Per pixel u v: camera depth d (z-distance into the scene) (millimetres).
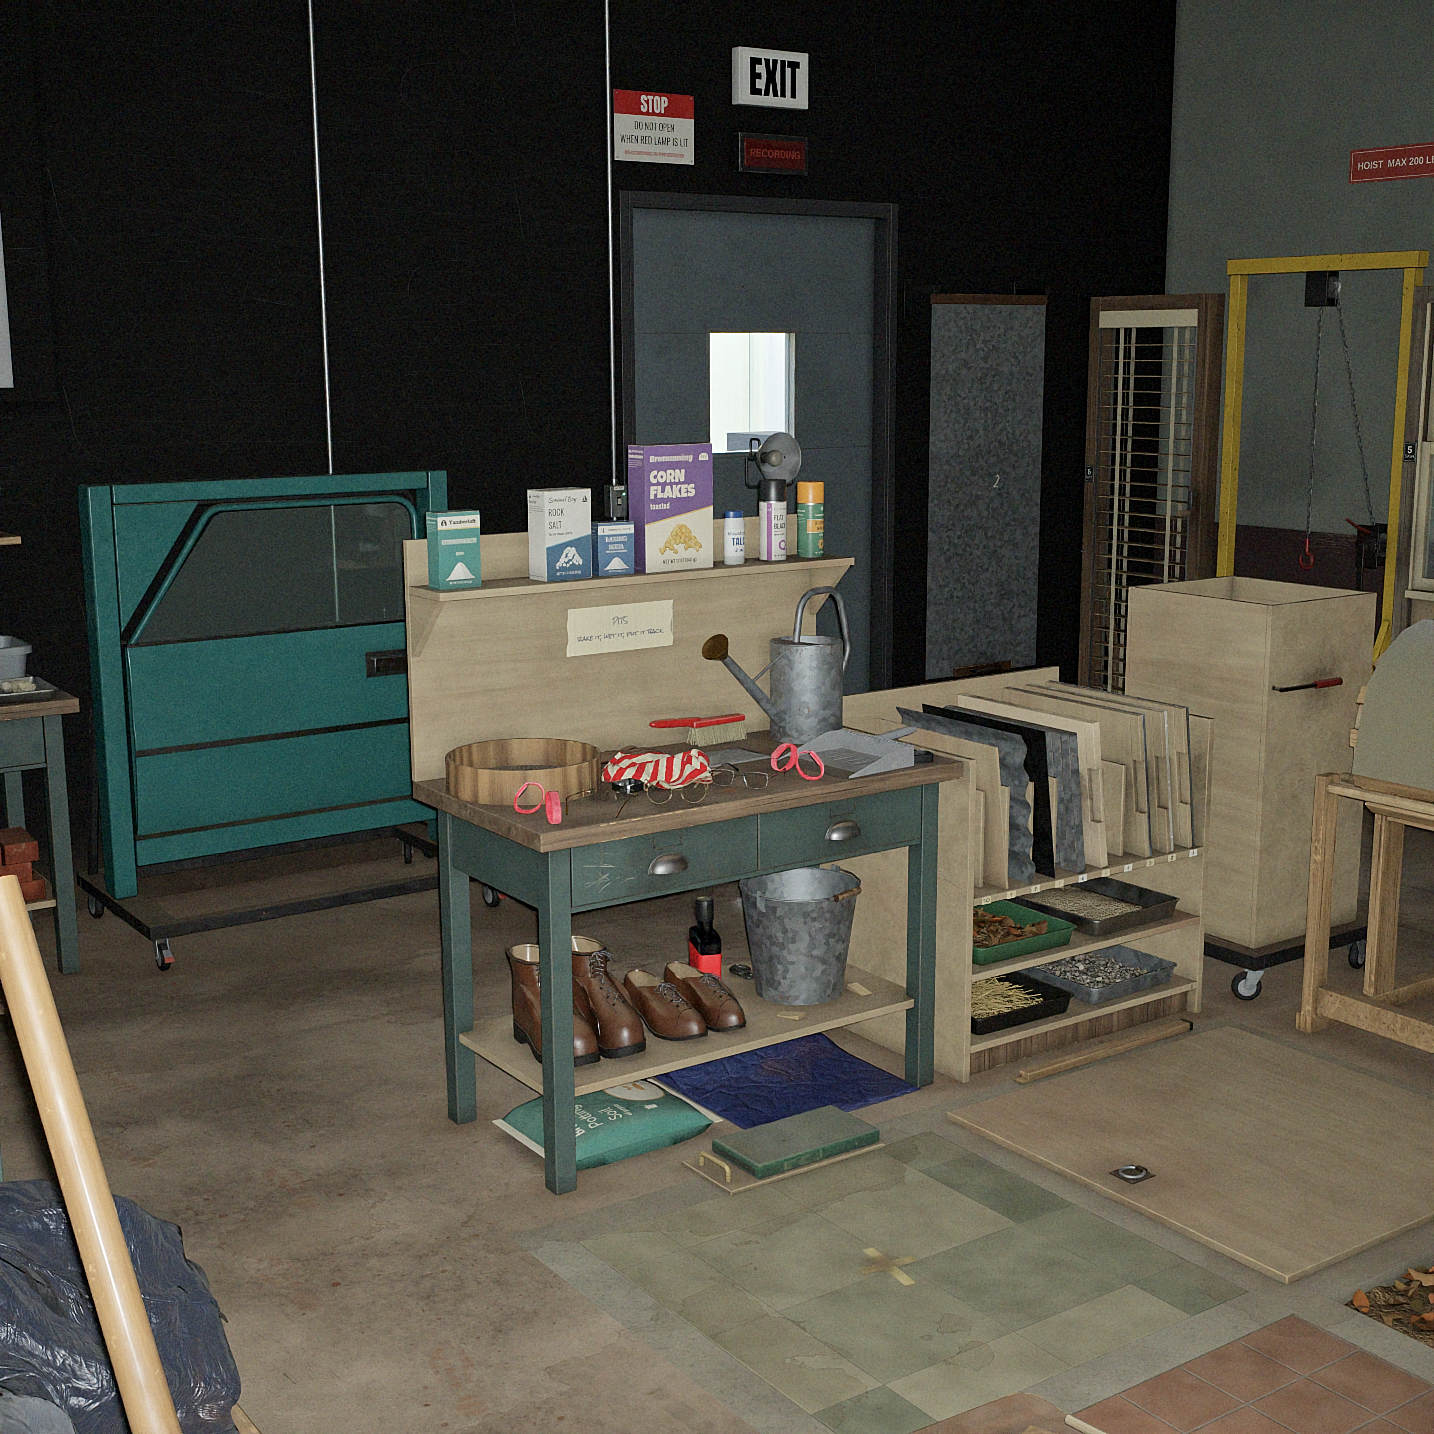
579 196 6597
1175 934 5032
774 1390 3210
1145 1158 4075
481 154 6358
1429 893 6088
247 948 5589
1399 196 7333
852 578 7694
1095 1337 3377
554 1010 3871
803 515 4584
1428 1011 5014
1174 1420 3115
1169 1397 3183
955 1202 3911
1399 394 6929
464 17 6245
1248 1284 3564
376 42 6085
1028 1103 4374
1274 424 7945
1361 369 7564
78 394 5720
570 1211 3879
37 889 5322
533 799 3977
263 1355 3330
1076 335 8079
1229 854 5112
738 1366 3286
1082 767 4686
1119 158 8061
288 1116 4365
